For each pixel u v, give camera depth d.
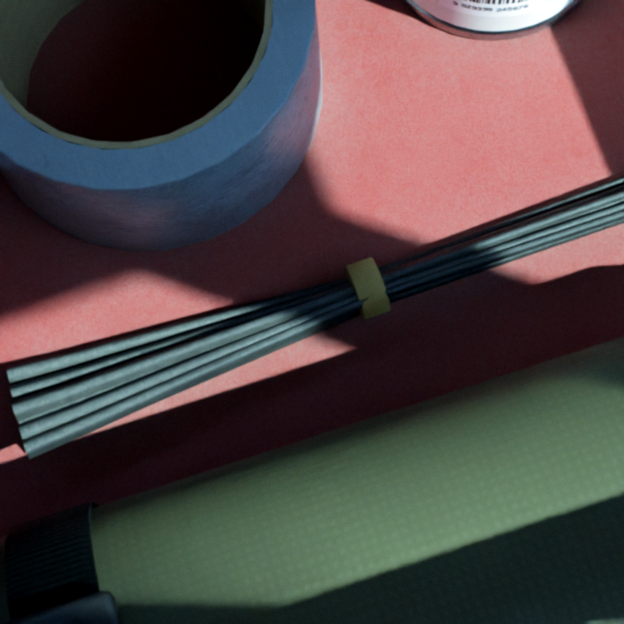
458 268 0.416
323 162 0.442
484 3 0.432
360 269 0.416
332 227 0.436
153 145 0.393
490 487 0.339
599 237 0.432
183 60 0.453
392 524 0.337
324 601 0.331
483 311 0.427
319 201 0.438
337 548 0.336
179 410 0.421
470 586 0.332
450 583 0.332
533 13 0.441
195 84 0.451
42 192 0.407
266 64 0.399
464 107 0.446
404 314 0.427
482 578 0.332
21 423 0.408
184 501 0.353
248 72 0.398
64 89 0.451
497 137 0.443
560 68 0.448
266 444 0.417
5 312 0.431
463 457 0.345
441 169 0.440
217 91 0.450
